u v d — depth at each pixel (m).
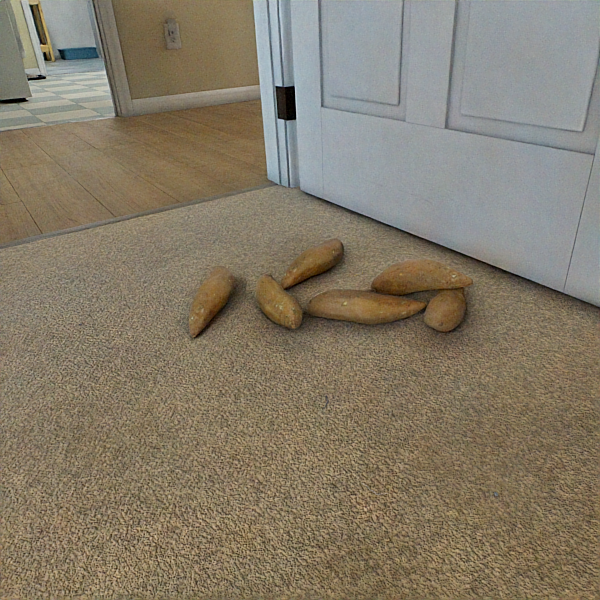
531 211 0.881
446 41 0.912
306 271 0.955
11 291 0.994
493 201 0.938
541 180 0.848
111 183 1.639
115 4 2.570
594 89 0.745
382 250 1.097
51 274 1.055
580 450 0.585
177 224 1.286
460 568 0.467
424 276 0.827
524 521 0.507
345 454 0.593
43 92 3.993
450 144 0.976
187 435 0.631
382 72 1.064
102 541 0.506
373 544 0.492
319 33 1.185
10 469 0.593
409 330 0.818
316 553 0.486
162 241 1.190
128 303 0.933
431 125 0.999
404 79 1.030
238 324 0.854
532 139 0.847
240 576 0.469
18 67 3.422
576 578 0.455
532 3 0.772
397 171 1.116
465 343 0.780
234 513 0.529
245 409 0.668
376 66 1.072
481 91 0.890
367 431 0.625
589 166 0.777
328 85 1.227
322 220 1.270
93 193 1.550
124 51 2.673
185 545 0.499
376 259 1.058
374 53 1.065
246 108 2.889
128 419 0.660
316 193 1.397
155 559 0.487
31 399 0.703
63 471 0.587
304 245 1.137
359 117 1.161
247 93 3.132
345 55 1.138
